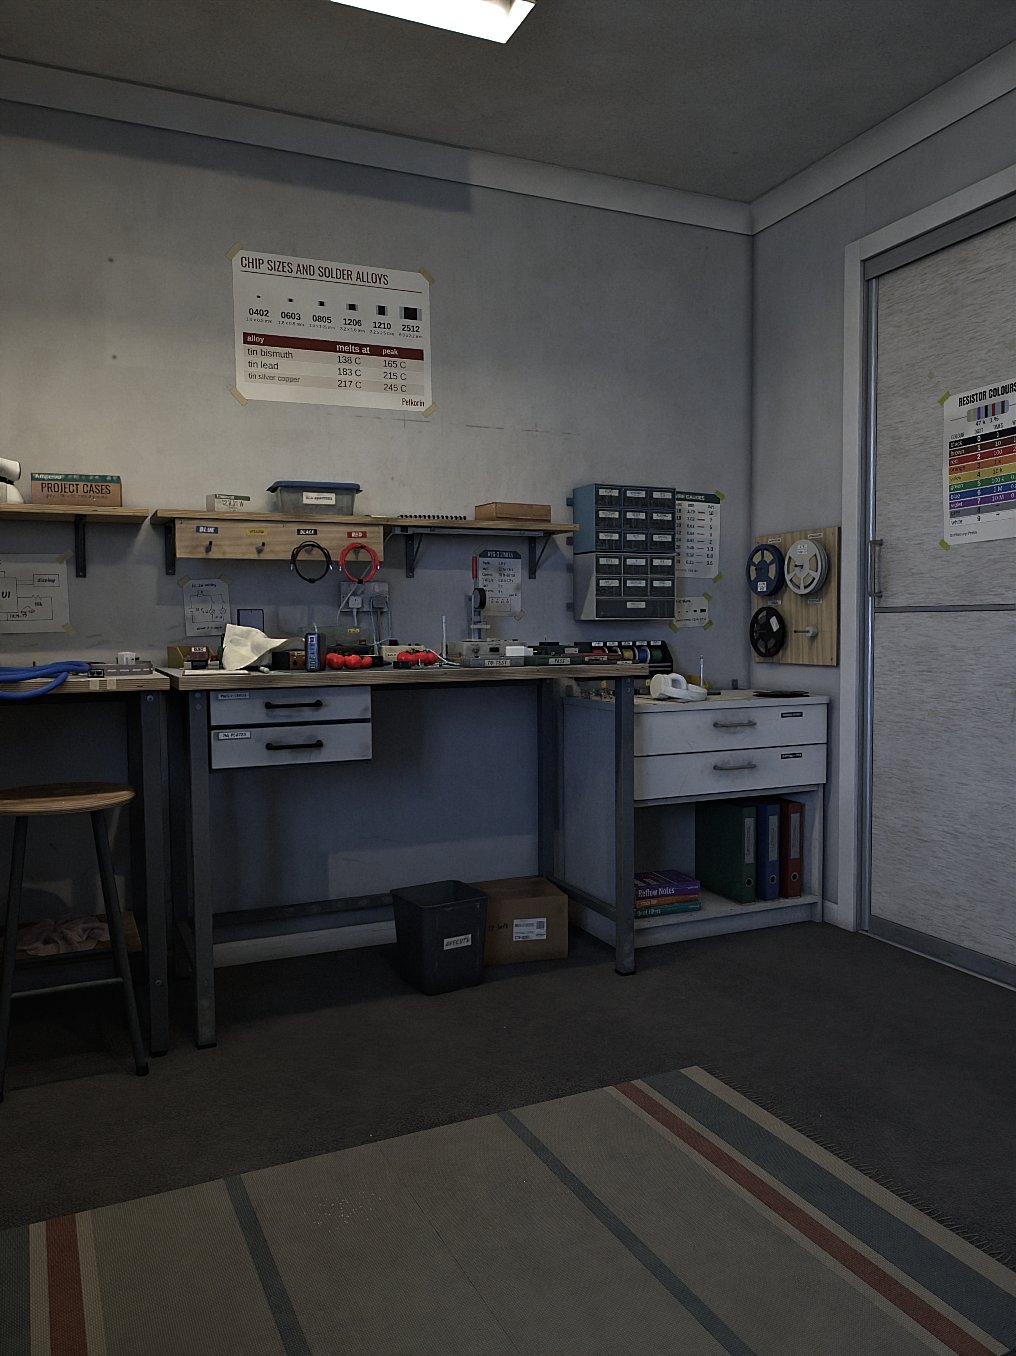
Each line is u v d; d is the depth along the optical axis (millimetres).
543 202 3276
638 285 3434
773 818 3271
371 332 3065
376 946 3139
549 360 3312
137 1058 2248
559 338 3323
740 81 2718
